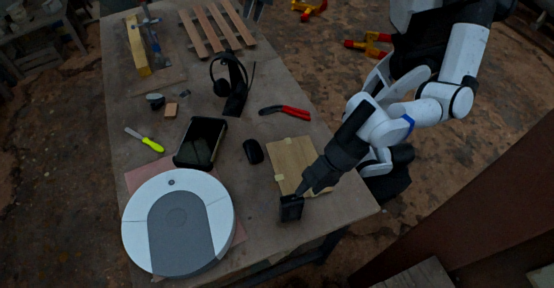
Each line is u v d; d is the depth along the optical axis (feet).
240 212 2.710
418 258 2.633
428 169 6.150
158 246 2.324
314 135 3.164
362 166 4.873
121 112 3.320
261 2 2.533
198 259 2.293
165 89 3.507
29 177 5.951
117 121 3.251
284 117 3.286
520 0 10.623
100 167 6.071
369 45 7.905
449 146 6.482
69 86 7.390
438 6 2.066
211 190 2.540
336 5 9.479
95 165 6.097
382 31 8.737
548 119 1.129
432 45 2.655
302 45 8.205
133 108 3.350
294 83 3.570
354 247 5.255
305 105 3.384
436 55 2.851
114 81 3.598
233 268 2.461
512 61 8.423
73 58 7.946
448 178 6.051
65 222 5.445
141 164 2.959
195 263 2.279
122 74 3.576
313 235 2.612
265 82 3.572
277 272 4.334
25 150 6.321
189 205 2.481
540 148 1.221
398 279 2.234
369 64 7.846
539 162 1.251
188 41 4.012
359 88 7.335
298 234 2.614
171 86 3.539
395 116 1.929
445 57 1.986
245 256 2.512
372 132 1.729
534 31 8.748
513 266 1.710
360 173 4.963
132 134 3.126
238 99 3.362
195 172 2.610
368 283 4.069
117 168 2.935
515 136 6.740
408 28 2.475
